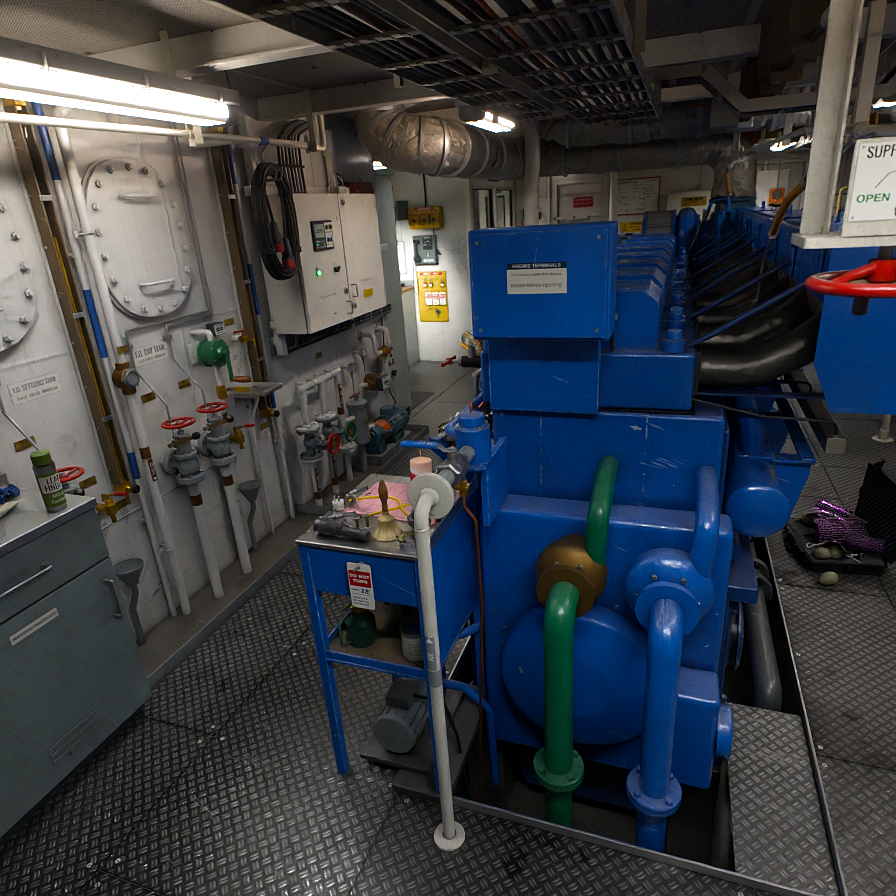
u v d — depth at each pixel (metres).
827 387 1.558
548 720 1.676
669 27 2.382
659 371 1.712
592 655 1.827
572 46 1.572
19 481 2.162
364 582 1.631
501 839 1.746
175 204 2.674
